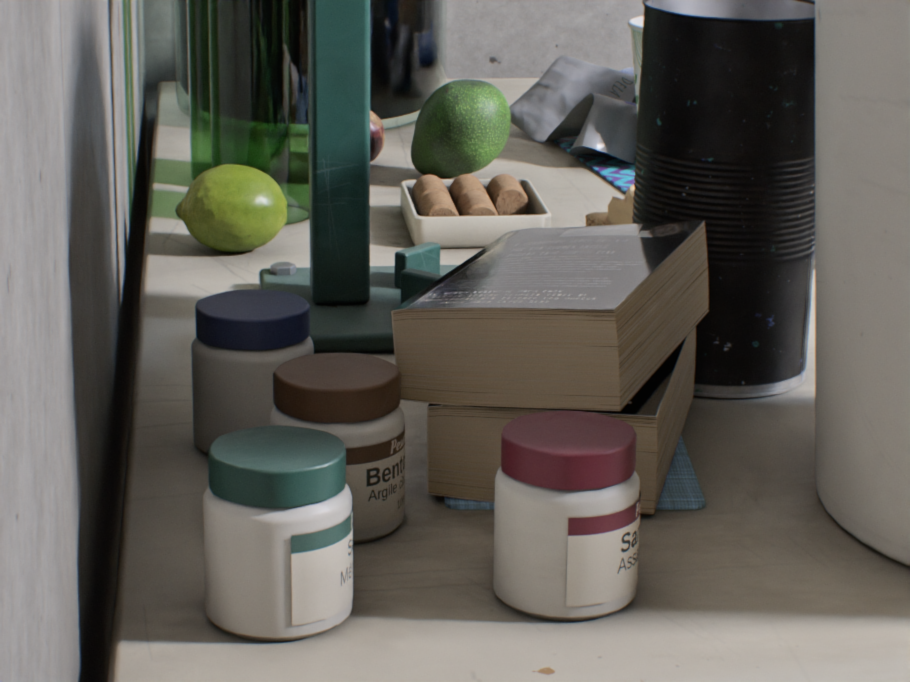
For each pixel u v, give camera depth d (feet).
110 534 3.967
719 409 3.935
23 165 2.236
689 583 3.200
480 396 3.427
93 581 3.376
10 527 2.010
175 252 4.916
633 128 5.758
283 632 2.988
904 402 3.184
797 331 4.015
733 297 3.934
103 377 3.827
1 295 1.968
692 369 3.896
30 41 2.359
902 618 3.091
